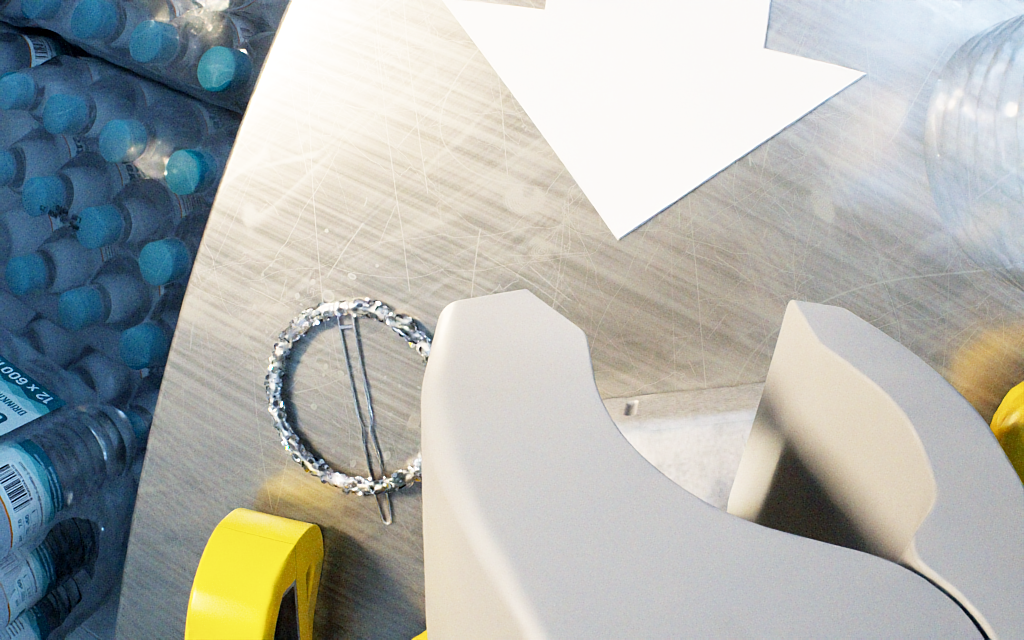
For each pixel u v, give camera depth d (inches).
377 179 10.28
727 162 9.49
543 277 10.21
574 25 9.42
